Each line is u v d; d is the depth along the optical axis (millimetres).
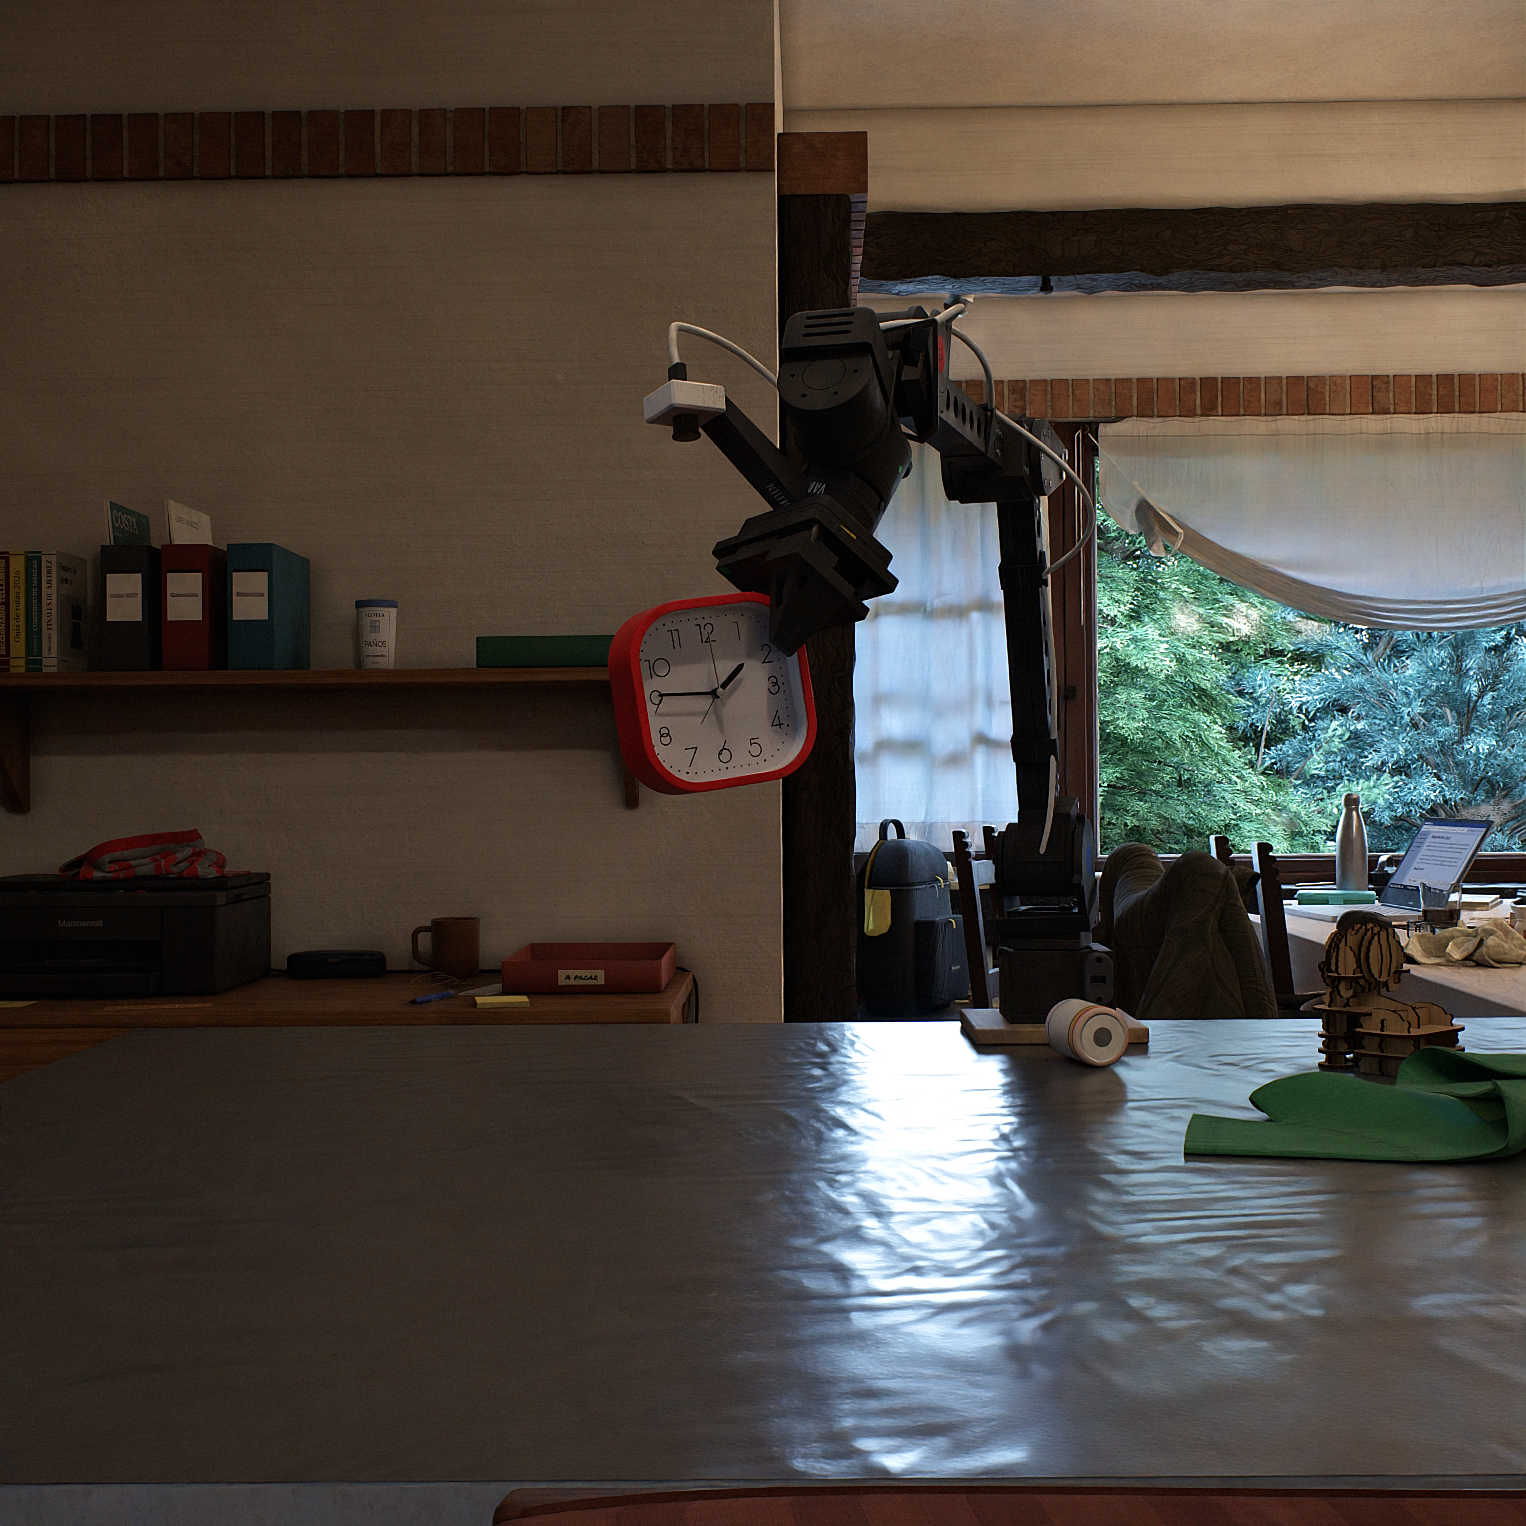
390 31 3412
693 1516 511
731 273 3396
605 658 3135
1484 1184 1183
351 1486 700
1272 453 5788
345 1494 699
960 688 5793
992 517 5806
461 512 3405
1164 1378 811
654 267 3399
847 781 3530
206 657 3155
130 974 3018
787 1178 1217
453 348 3407
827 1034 1887
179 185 3420
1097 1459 716
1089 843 1843
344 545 3410
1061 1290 949
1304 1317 899
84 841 3419
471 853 3402
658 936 3394
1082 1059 1659
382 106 3412
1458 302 5766
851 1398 788
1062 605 5855
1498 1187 1174
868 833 5797
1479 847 4203
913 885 5204
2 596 3235
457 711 3404
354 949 3407
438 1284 970
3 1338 882
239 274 3417
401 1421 764
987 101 4606
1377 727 12983
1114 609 9752
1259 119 4628
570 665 3137
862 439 1180
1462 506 5768
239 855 3412
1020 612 1764
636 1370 827
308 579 3388
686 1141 1343
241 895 3151
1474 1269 983
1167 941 2727
